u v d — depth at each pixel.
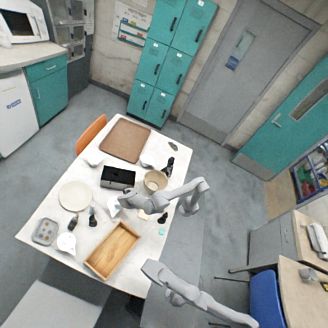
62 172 1.749
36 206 1.438
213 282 1.602
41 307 0.786
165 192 0.755
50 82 1.665
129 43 2.199
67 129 2.100
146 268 0.660
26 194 1.458
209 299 0.634
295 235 1.377
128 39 2.147
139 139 1.401
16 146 1.616
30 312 0.765
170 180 1.273
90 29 1.990
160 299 0.837
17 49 1.318
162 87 2.129
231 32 1.775
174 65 1.881
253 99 2.296
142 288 0.790
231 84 2.253
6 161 1.552
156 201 0.734
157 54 1.829
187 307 0.849
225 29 1.765
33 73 1.399
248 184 2.702
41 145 1.825
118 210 0.953
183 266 0.999
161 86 2.122
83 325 0.798
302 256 1.218
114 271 0.797
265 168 2.722
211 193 2.318
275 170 2.683
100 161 1.074
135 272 0.830
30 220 0.775
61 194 0.913
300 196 2.905
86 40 2.040
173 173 1.321
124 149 1.289
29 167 1.620
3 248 1.162
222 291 1.566
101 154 1.194
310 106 1.836
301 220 1.485
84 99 2.548
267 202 2.620
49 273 0.874
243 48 4.456
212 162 2.693
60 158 1.833
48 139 1.908
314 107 1.799
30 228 0.754
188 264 1.017
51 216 0.834
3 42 1.244
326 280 1.204
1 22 1.227
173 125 2.897
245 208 2.373
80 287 0.896
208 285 1.568
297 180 3.166
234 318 0.570
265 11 1.554
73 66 2.096
